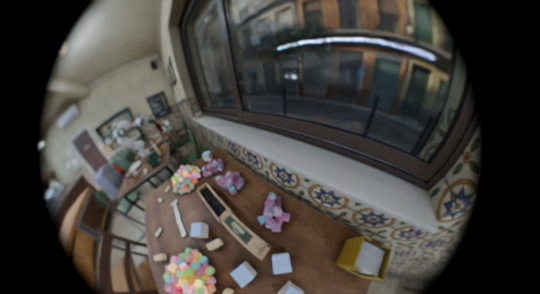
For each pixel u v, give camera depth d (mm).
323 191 289
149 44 858
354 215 227
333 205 283
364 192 169
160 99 2009
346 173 230
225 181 425
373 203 139
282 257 176
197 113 995
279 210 275
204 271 150
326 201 300
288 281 135
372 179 187
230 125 647
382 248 82
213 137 887
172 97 2283
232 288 125
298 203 346
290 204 349
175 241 227
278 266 157
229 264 189
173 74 985
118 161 1189
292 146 373
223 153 689
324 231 238
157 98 1929
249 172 518
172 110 2426
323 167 267
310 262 171
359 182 196
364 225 205
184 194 423
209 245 220
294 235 252
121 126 550
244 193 418
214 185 467
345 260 120
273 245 236
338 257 152
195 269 138
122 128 552
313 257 181
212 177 513
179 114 2646
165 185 474
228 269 176
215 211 333
